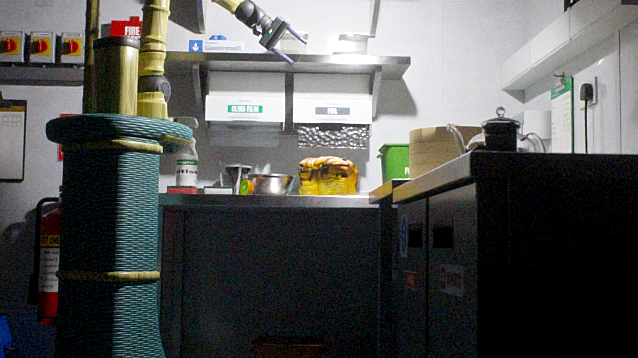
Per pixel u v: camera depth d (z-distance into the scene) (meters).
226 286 3.468
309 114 3.290
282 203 2.806
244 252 3.481
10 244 3.455
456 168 1.383
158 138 2.520
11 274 3.446
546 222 1.282
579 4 2.620
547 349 1.267
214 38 3.377
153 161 2.500
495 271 1.278
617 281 1.278
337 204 2.811
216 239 3.482
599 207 1.286
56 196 3.476
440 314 1.564
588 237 1.282
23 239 3.458
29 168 3.482
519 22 3.594
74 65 3.481
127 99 2.512
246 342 3.453
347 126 3.309
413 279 1.889
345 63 3.251
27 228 3.462
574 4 2.705
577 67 2.920
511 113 3.561
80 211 2.449
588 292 1.275
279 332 3.460
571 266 1.278
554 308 1.272
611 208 1.287
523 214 1.282
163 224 2.825
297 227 3.496
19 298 3.439
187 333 3.448
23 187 3.475
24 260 3.452
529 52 3.144
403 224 2.060
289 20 3.564
